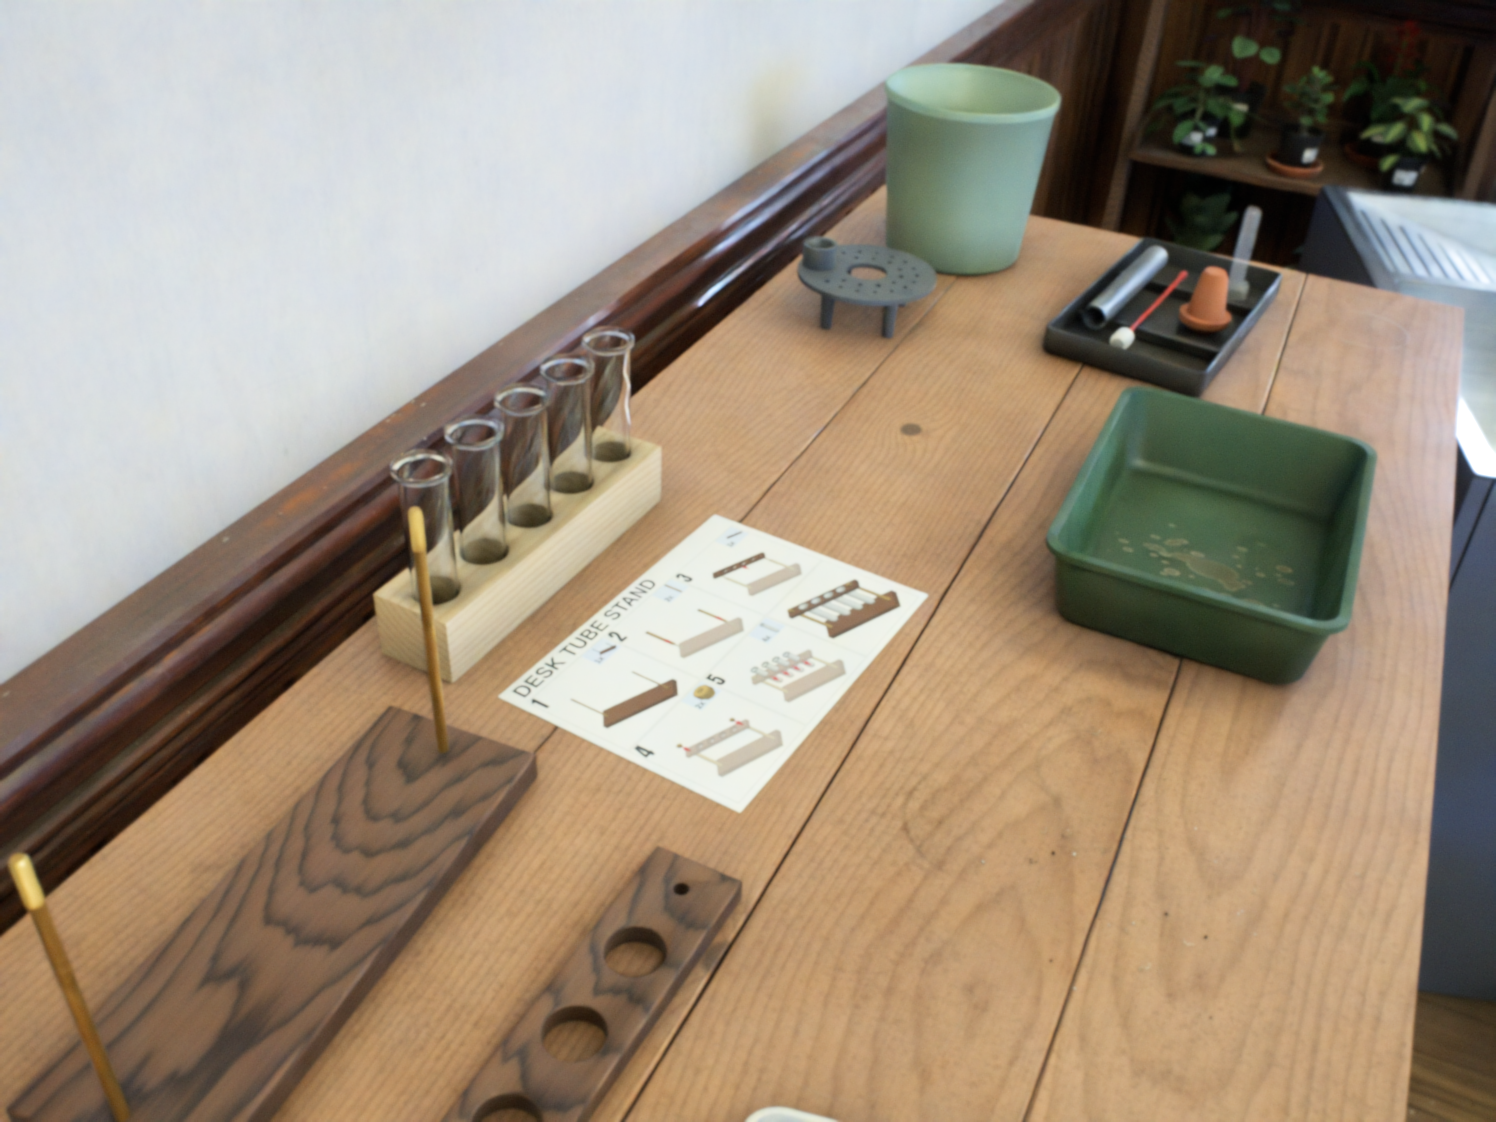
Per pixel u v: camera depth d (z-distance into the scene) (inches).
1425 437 38.57
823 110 54.45
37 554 24.89
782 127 51.15
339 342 31.18
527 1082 19.99
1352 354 42.87
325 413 31.45
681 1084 20.61
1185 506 34.79
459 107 32.76
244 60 26.08
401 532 34.34
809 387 39.31
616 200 41.15
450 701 27.56
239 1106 19.24
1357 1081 21.06
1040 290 45.77
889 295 41.22
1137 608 29.25
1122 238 50.07
